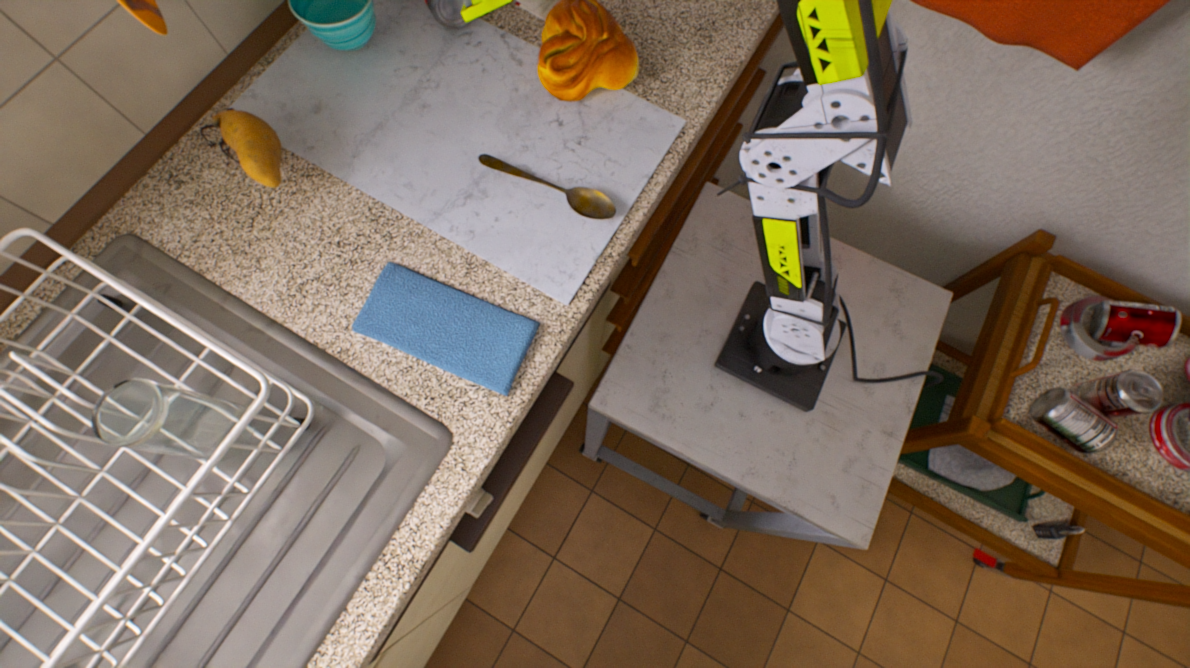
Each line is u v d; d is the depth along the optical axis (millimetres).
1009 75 783
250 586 533
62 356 598
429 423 579
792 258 479
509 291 633
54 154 584
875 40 265
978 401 867
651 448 1482
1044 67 751
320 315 617
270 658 509
